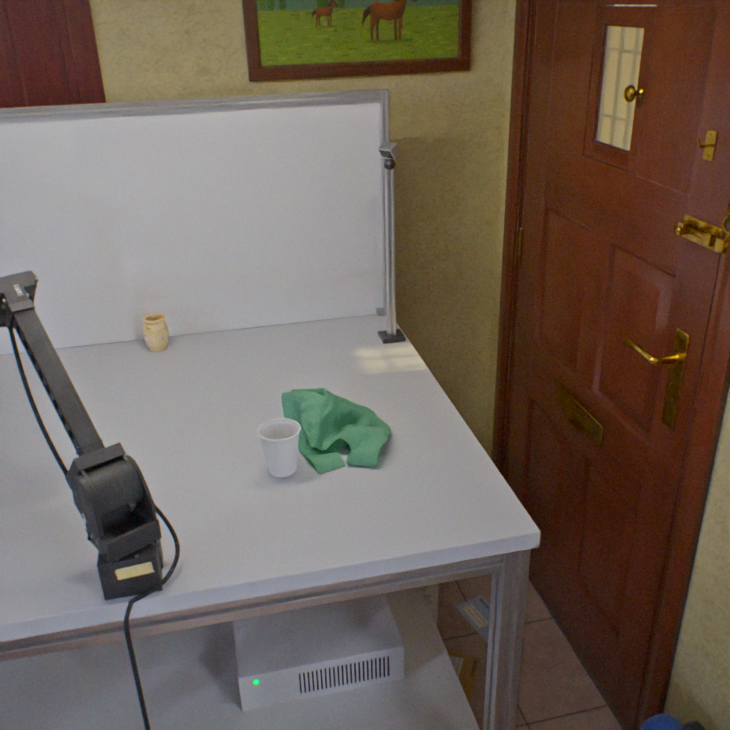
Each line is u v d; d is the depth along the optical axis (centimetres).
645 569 176.8
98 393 173.5
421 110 218.1
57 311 192.7
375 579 122.8
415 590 210.9
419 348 250.3
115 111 174.6
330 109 186.8
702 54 136.3
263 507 133.0
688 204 145.2
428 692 179.9
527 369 229.3
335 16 201.2
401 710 175.6
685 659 164.3
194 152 184.0
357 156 193.1
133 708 177.9
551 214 203.9
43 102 196.9
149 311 198.0
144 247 190.8
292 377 178.4
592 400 191.9
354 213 199.1
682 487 158.4
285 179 191.5
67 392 115.1
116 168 181.6
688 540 155.1
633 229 164.6
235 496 136.1
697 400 149.9
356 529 126.8
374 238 203.2
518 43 203.8
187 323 201.6
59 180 179.9
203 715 175.7
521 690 208.5
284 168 190.3
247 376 179.4
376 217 200.9
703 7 134.6
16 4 186.7
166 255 192.9
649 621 177.8
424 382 174.3
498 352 245.3
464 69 214.0
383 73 209.4
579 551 212.4
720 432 143.5
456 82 217.1
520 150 213.6
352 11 201.7
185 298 198.6
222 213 191.6
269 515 130.9
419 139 221.4
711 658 155.0
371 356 187.7
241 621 187.5
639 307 166.7
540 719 200.0
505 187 227.9
